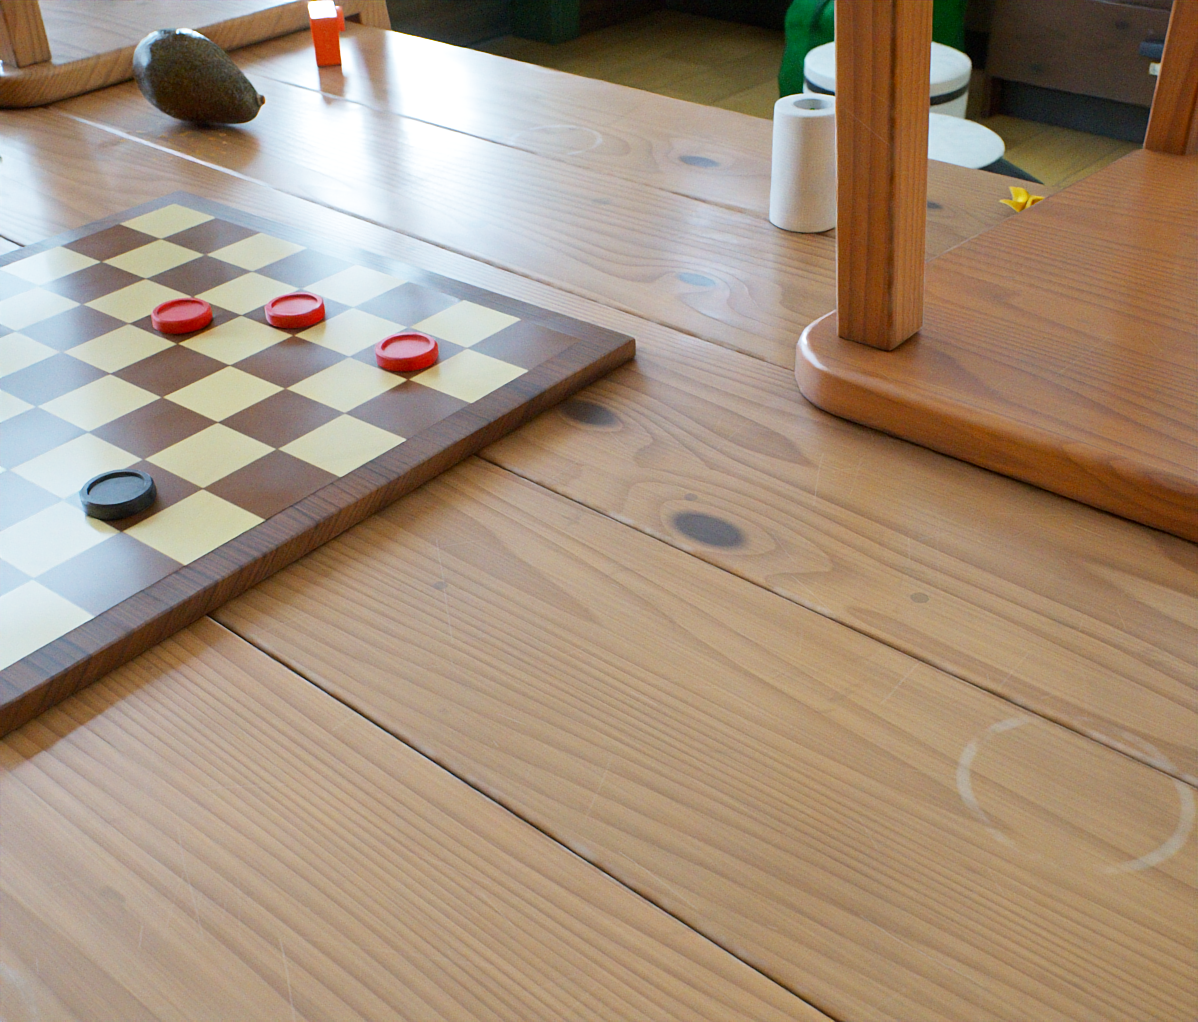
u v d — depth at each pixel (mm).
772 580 596
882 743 512
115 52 1198
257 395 716
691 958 435
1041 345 705
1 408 712
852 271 693
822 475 663
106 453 673
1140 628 563
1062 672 542
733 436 695
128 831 486
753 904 452
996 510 635
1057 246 805
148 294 822
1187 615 569
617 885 460
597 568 607
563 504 649
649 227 918
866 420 691
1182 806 483
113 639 554
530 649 562
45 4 1334
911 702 530
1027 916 445
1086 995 420
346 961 438
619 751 512
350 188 991
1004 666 546
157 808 494
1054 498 642
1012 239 815
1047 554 606
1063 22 3126
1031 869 461
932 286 765
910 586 590
